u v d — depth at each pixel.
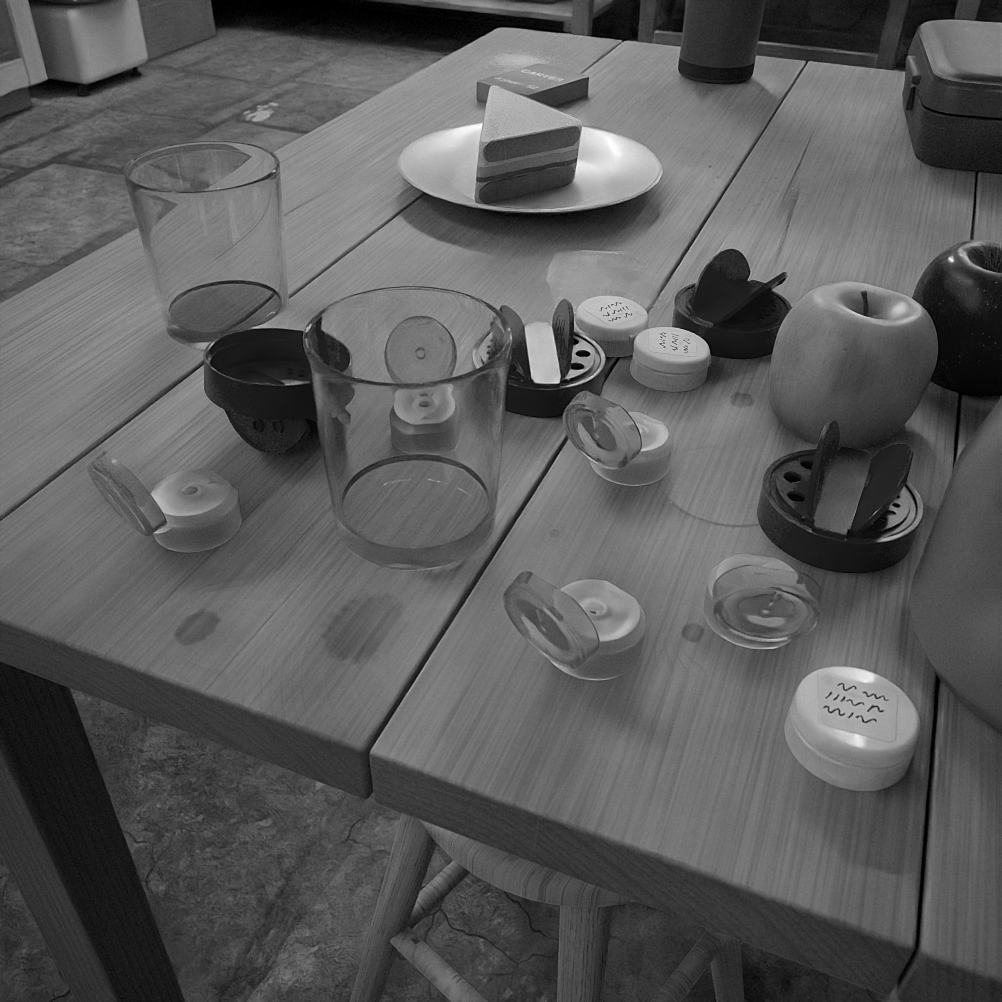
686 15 0.978
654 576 0.407
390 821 1.180
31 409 0.499
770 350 0.552
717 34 0.960
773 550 0.421
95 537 0.421
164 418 0.495
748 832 0.312
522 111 0.729
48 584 0.398
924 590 0.359
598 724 0.345
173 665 0.364
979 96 0.758
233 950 1.051
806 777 0.329
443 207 0.721
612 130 0.868
